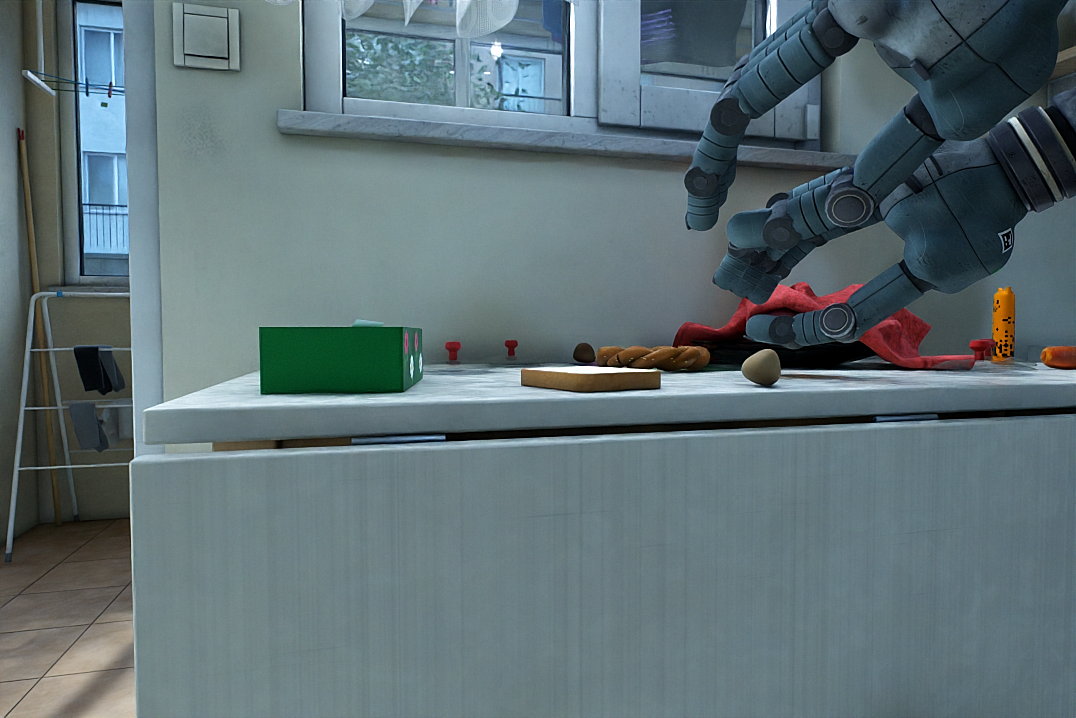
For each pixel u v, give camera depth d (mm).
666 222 1106
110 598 2032
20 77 2742
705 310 1130
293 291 960
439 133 970
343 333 505
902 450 510
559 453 439
